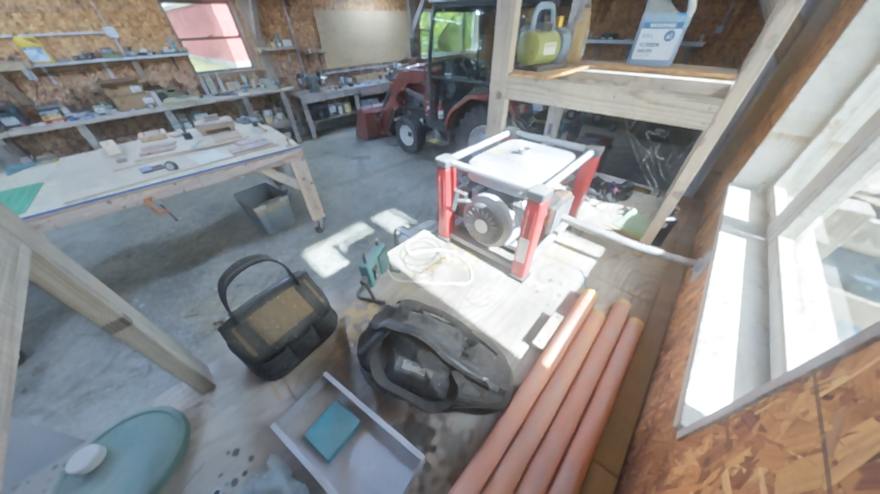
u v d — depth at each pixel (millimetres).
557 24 1167
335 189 3852
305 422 708
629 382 777
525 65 1188
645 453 571
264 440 680
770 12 1239
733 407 386
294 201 3608
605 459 641
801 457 261
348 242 2914
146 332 604
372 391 768
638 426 687
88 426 1591
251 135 2681
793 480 256
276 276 2538
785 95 1139
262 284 2459
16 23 3059
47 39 3245
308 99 5147
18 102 3283
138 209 3517
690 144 5039
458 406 679
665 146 4972
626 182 1622
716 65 6048
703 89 1046
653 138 5157
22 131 3067
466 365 713
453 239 1300
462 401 683
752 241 871
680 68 1212
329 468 633
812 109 944
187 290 2416
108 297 554
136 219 3332
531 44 1122
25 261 397
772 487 272
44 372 1847
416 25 6556
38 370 1859
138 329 586
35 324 2154
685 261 941
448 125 3852
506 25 1073
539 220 882
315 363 834
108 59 3470
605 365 816
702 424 433
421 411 727
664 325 920
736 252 831
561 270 1129
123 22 3597
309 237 2992
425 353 677
